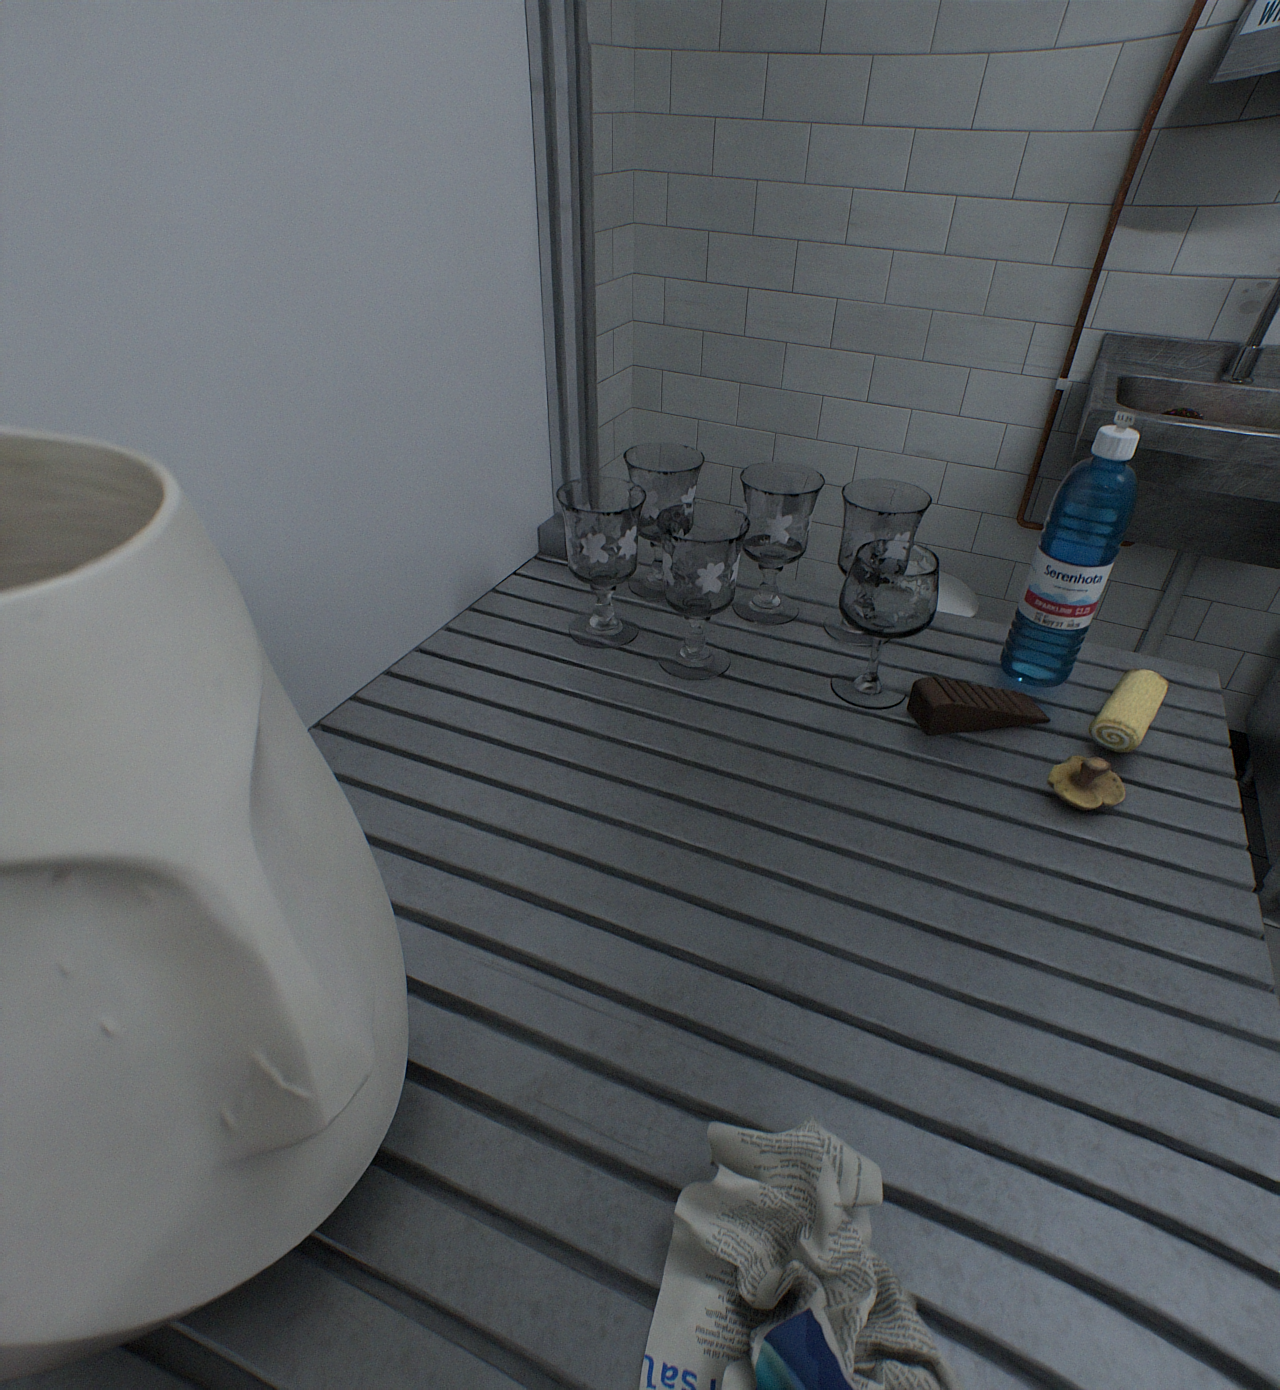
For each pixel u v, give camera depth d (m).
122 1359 0.386
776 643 0.870
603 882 0.600
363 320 0.665
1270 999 0.546
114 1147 0.304
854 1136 0.464
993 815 0.680
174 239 0.513
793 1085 0.486
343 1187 0.395
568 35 0.748
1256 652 1.849
